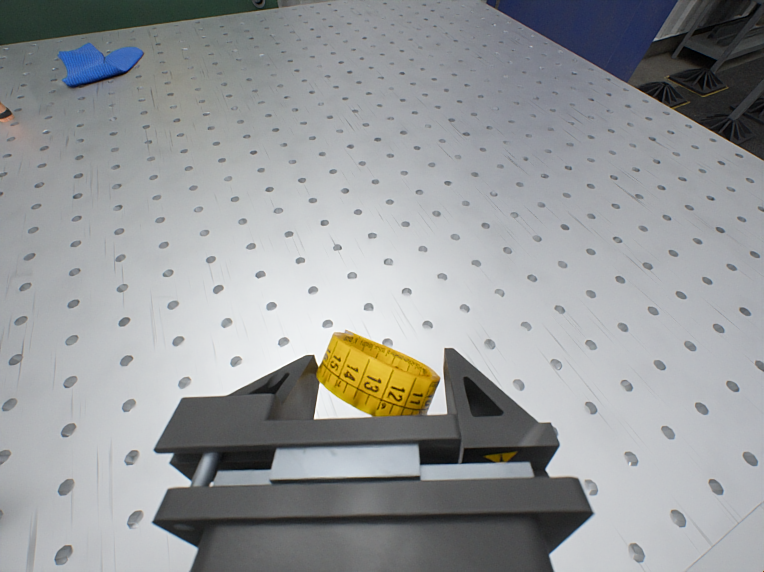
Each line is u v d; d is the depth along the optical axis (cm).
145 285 38.0
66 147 52.0
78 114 57.2
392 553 7.0
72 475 27.4
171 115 57.8
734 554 25.9
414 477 8.1
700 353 35.0
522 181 50.2
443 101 62.8
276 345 34.3
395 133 56.4
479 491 7.5
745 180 51.7
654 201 48.4
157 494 26.9
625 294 39.0
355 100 62.2
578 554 25.4
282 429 9.0
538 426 11.0
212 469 8.9
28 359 32.8
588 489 28.8
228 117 57.9
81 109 58.1
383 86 65.4
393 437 8.6
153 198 46.4
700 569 25.3
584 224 45.4
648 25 106.4
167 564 24.4
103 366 32.6
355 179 49.4
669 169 52.8
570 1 129.3
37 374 32.0
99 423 29.7
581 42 129.5
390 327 35.8
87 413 30.2
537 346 35.0
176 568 24.3
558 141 56.4
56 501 26.4
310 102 61.4
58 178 47.9
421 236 43.4
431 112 60.5
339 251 41.6
